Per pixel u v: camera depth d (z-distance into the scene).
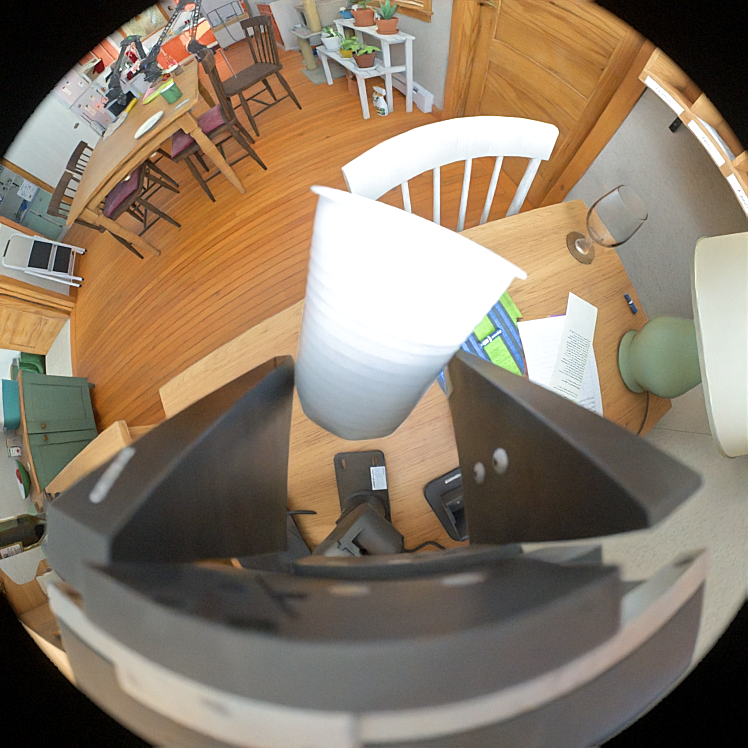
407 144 0.309
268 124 1.337
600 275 0.393
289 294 1.225
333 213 0.058
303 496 0.415
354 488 0.400
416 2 0.453
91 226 0.824
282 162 1.290
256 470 0.065
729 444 0.114
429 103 1.136
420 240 0.052
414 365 0.077
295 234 1.243
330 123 1.289
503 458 0.060
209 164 1.355
